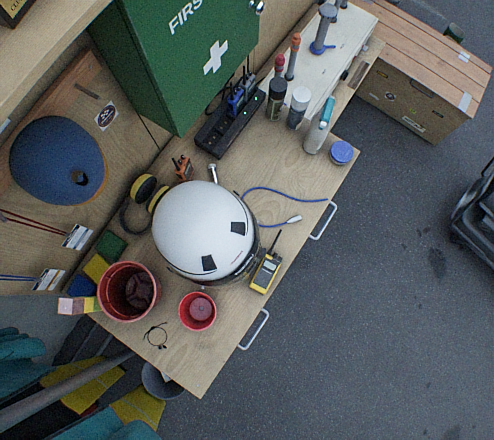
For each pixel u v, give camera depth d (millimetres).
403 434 1697
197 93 762
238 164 1110
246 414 1737
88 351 1806
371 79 1862
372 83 1886
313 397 1752
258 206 1082
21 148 523
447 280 1868
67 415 810
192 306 1014
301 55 1364
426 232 1927
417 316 1831
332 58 1362
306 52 1367
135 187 1017
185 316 960
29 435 643
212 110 1150
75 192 583
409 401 1735
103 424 770
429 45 1680
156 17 477
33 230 748
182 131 816
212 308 1012
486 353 1777
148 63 537
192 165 1111
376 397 1745
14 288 796
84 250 1038
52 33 311
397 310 1840
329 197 1086
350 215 1951
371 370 1776
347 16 1409
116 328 1009
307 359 1794
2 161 534
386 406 1733
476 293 1850
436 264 1888
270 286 1032
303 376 1776
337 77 1343
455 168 2007
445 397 1733
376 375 1769
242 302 1024
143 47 497
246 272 936
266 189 1093
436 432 1693
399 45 1677
